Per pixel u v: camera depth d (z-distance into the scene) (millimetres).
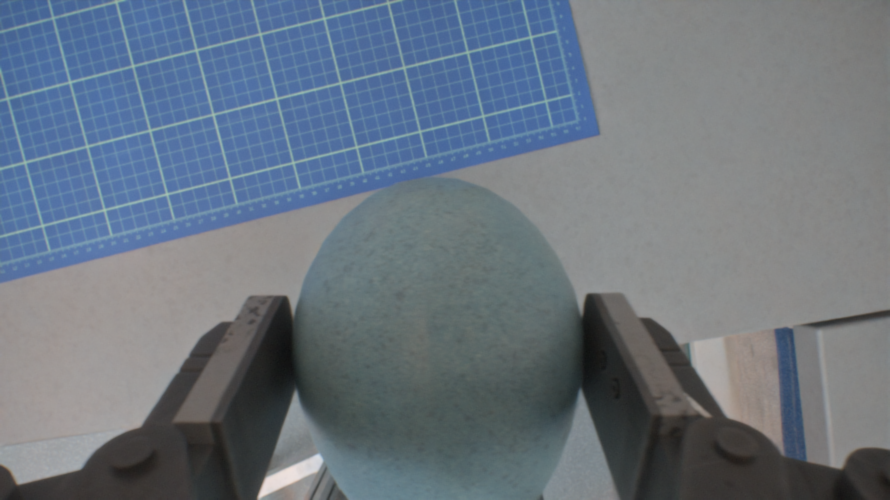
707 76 418
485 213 95
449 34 409
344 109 410
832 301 430
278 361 100
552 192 419
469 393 84
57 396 417
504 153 415
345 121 410
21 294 412
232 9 404
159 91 405
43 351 415
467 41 410
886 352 433
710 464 66
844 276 429
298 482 1339
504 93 412
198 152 408
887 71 422
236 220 412
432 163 414
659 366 85
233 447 77
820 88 421
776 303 429
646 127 419
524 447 90
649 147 420
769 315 429
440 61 410
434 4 408
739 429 69
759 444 69
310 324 93
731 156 422
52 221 408
